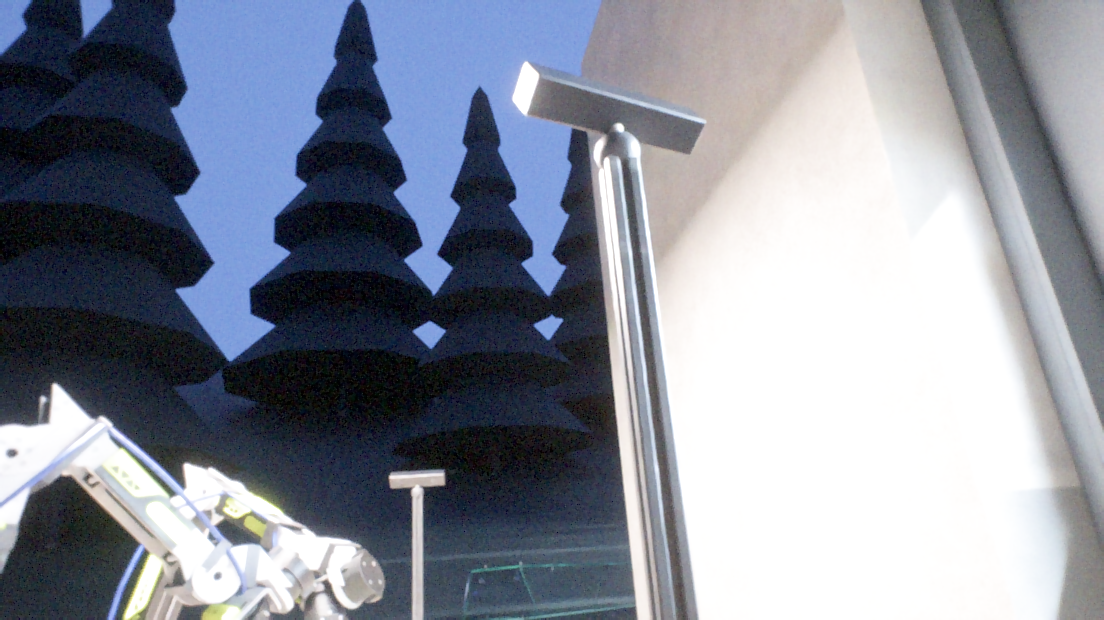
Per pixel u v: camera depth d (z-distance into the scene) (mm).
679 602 344
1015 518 769
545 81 414
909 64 999
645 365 387
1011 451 799
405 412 10738
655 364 383
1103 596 754
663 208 1732
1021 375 839
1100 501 776
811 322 1097
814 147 1091
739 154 1337
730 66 1376
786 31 1173
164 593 1110
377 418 10305
